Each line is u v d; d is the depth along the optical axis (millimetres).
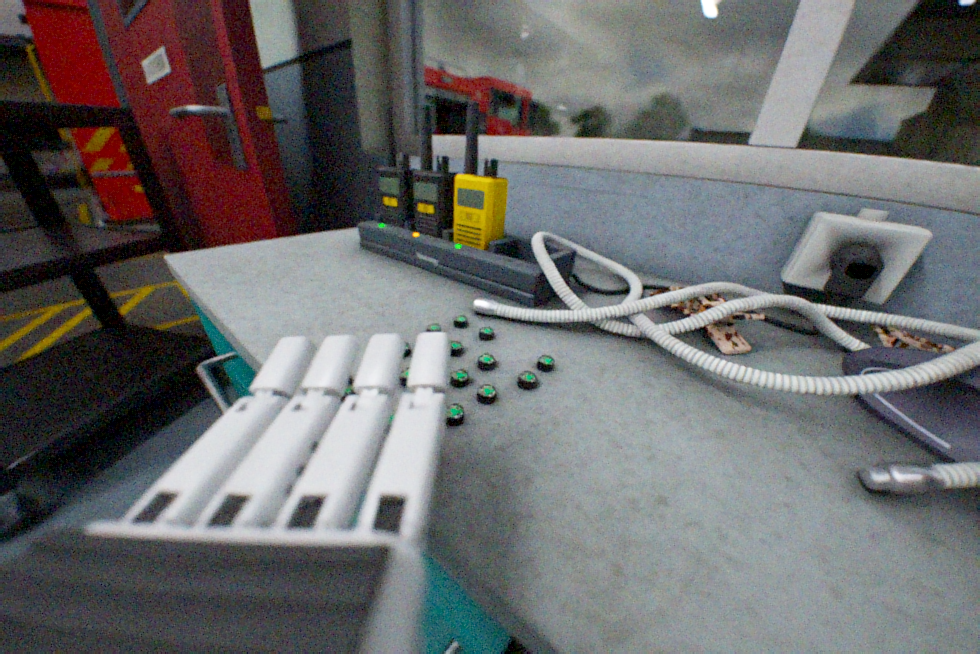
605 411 191
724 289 286
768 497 142
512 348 250
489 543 120
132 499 756
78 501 731
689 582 109
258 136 535
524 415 184
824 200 316
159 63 662
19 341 1307
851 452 167
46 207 959
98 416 784
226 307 281
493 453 159
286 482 83
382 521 71
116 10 728
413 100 755
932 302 290
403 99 738
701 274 419
